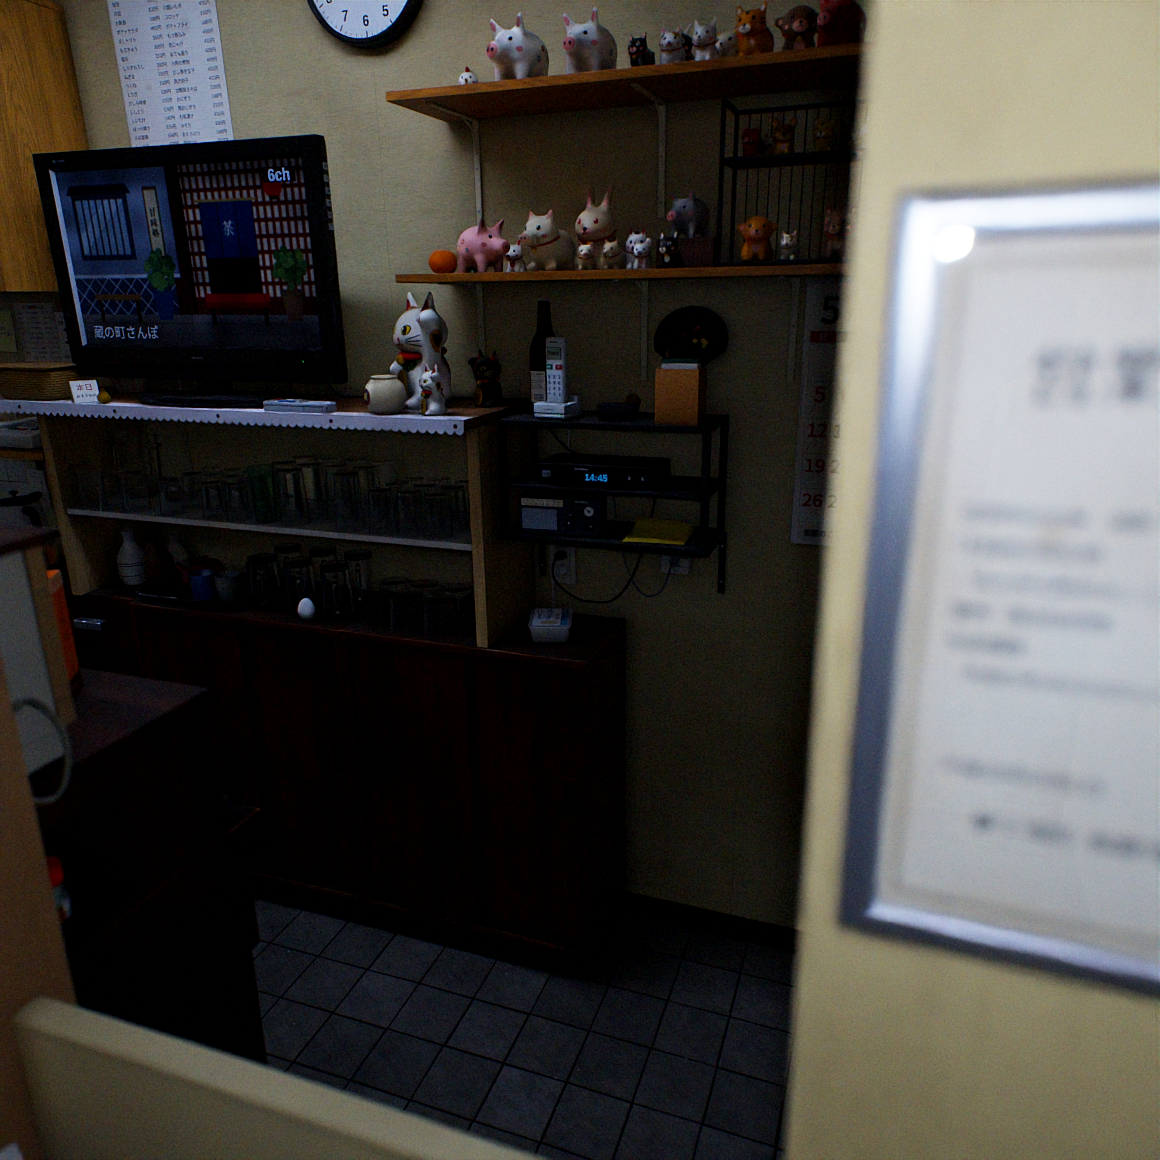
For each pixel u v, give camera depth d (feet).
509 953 7.912
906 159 1.129
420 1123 2.379
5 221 7.325
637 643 7.543
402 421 6.350
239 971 4.534
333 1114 2.410
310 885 8.357
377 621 7.528
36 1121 2.885
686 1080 6.657
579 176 6.591
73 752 3.550
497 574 6.951
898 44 1.098
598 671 6.914
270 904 8.628
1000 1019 1.429
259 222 6.618
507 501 6.754
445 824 7.598
